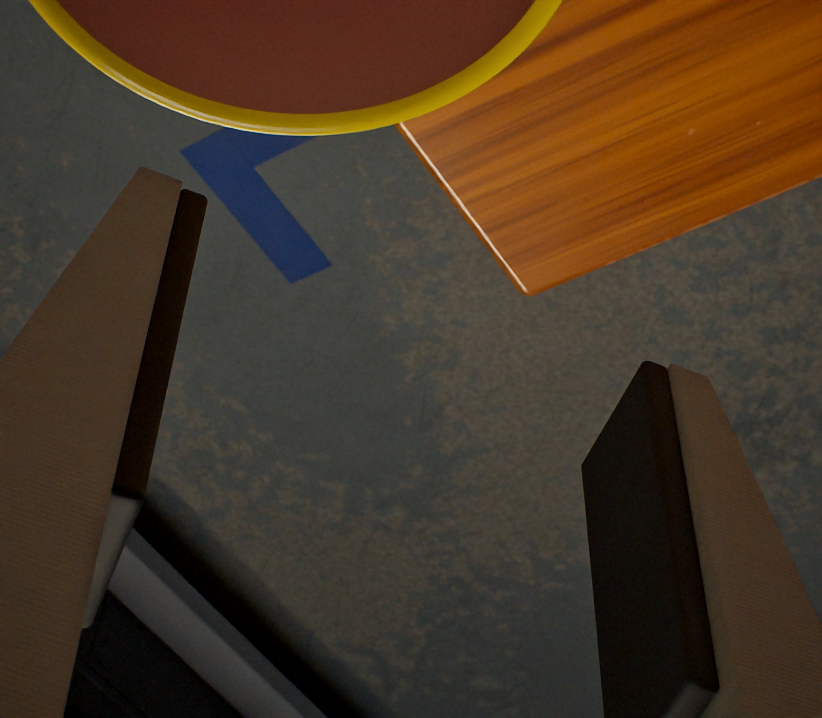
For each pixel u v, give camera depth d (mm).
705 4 373
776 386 1663
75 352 100
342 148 1525
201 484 1814
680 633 106
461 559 1856
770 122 391
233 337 1678
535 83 390
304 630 1955
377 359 1681
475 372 1682
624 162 402
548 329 1640
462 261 1596
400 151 1522
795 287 1583
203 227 1594
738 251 1562
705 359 1648
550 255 421
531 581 1870
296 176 1548
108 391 99
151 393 102
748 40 378
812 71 381
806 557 1814
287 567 1887
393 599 1907
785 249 1556
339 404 1724
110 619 1728
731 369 1653
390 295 1628
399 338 1662
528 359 1666
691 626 106
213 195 1569
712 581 109
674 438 121
